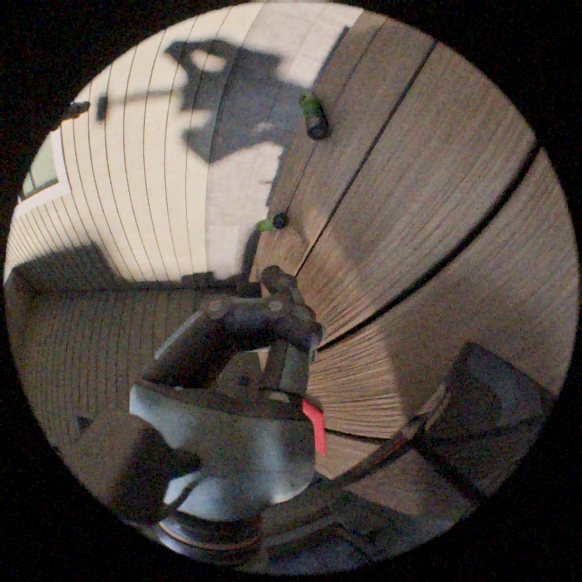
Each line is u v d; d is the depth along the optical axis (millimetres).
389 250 101
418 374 77
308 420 67
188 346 83
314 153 173
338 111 119
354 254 132
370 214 112
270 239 337
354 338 133
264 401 70
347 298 142
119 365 742
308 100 126
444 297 67
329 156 148
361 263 125
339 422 141
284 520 416
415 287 96
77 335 611
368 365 117
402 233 90
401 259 93
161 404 52
